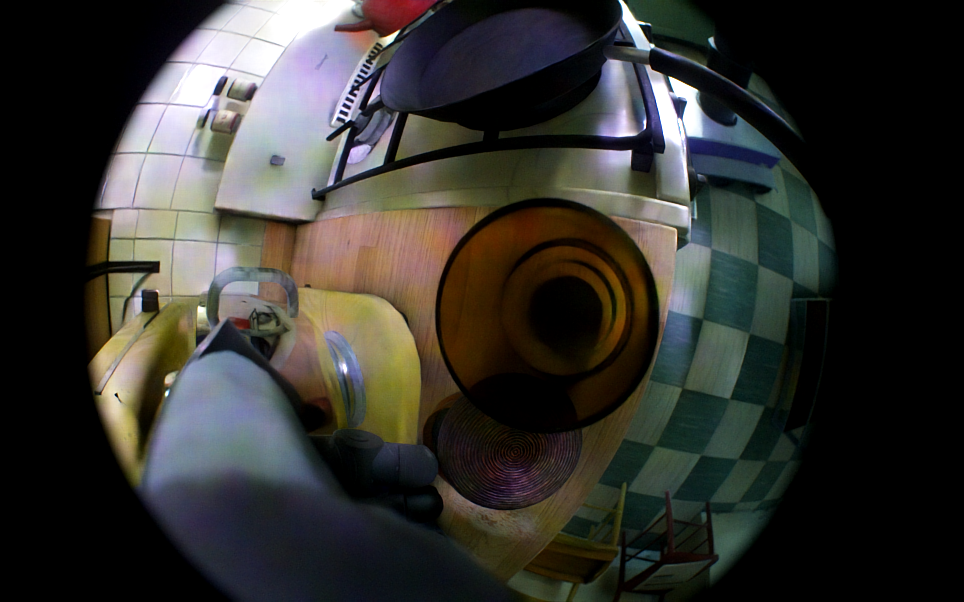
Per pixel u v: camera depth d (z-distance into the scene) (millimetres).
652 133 95
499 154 195
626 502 709
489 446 112
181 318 144
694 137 392
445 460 112
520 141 150
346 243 285
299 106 286
